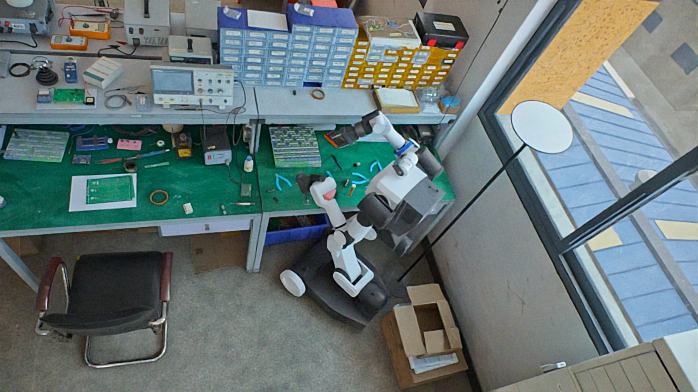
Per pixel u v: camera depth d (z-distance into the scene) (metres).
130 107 2.064
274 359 2.672
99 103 2.032
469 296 2.861
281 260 3.051
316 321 2.870
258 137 2.397
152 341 2.557
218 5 2.419
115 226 2.099
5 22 2.038
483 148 2.631
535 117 1.792
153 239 2.904
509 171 2.426
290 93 2.386
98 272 2.278
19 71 2.019
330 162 2.606
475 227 2.754
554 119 1.804
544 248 2.209
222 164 2.416
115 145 2.313
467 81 2.567
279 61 2.229
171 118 2.128
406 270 3.252
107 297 2.230
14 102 1.921
